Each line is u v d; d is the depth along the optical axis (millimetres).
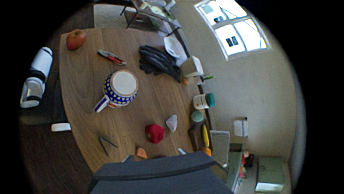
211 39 1492
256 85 1303
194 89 563
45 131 464
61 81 153
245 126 1785
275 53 593
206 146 611
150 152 345
